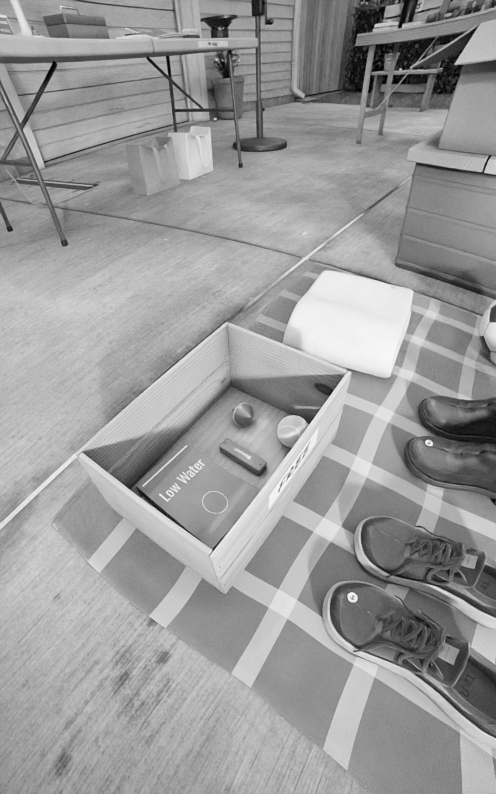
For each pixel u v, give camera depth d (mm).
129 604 582
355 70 6665
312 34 5667
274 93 5197
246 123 3993
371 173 2227
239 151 2313
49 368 1011
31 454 807
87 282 1343
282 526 663
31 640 540
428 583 542
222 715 467
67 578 613
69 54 1224
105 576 607
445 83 5999
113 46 1328
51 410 898
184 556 551
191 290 1239
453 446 685
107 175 2552
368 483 710
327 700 464
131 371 978
